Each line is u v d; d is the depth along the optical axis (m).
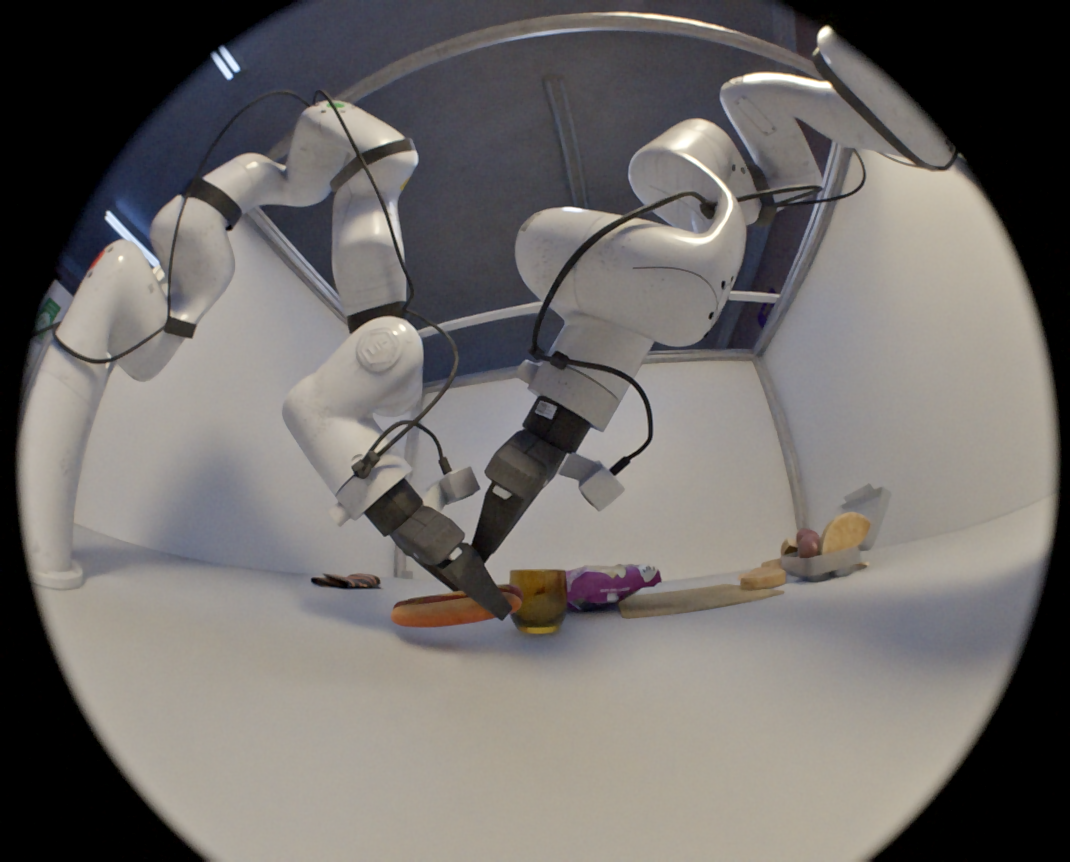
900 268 0.222
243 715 0.056
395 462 0.240
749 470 0.989
